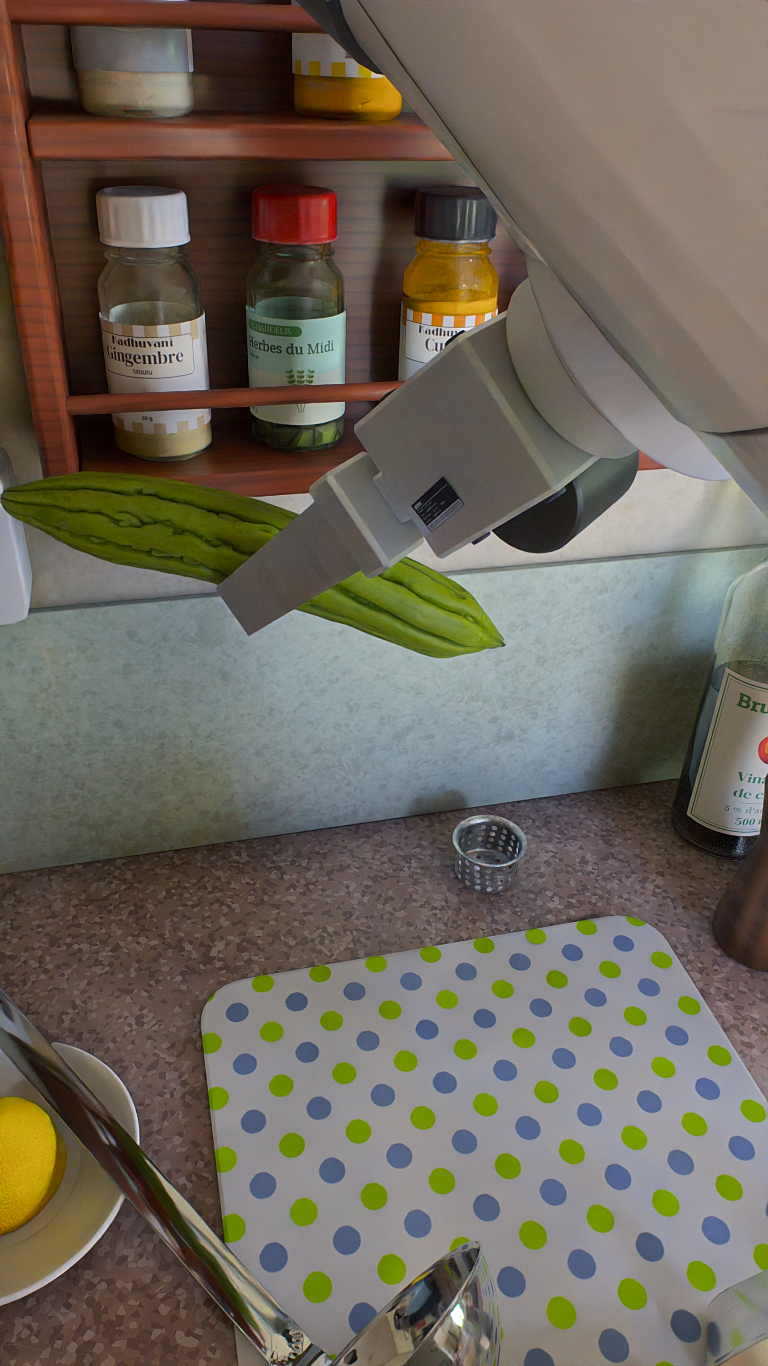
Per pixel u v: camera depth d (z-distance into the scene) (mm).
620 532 580
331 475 269
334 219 407
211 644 549
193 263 437
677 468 219
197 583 533
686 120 80
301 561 308
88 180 410
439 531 269
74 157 349
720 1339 384
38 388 387
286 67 405
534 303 233
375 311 468
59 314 411
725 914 564
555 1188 447
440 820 656
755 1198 446
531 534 272
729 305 92
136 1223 431
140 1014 522
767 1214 440
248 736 590
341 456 448
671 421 206
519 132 92
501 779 659
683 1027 522
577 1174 453
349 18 100
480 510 256
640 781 692
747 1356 392
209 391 408
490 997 535
